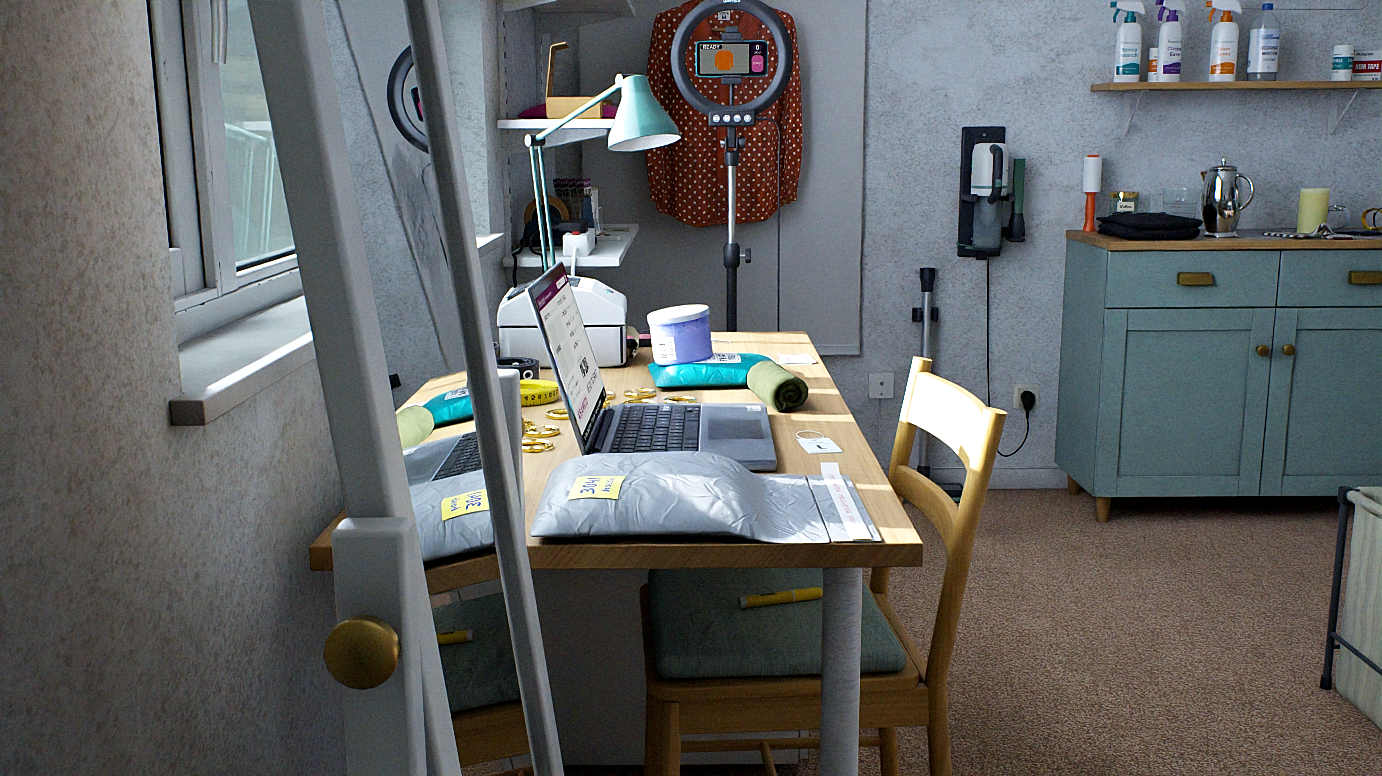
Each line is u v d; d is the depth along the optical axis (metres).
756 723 1.617
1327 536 3.557
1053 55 3.777
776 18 2.665
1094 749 2.351
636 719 2.243
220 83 1.390
